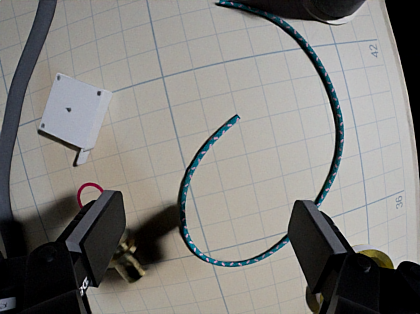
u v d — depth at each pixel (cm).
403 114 18.7
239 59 17.6
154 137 17.9
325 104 18.3
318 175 18.8
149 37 17.1
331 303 5.1
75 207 18.0
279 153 18.5
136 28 17.0
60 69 16.9
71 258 5.8
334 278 6.5
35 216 17.9
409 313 5.5
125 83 17.4
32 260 5.1
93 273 6.7
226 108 17.9
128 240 18.0
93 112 15.9
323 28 17.7
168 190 18.3
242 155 18.3
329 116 18.4
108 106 17.4
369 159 18.9
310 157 18.6
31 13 16.2
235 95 17.9
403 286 5.5
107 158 17.8
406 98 18.8
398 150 19.0
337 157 18.4
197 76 17.6
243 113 18.0
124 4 16.7
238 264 18.7
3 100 16.8
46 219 18.0
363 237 19.6
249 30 17.4
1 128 17.0
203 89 17.7
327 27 17.7
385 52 18.1
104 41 16.9
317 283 7.3
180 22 17.1
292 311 20.0
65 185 17.8
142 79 17.4
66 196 17.9
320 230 7.9
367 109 18.5
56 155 17.5
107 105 17.1
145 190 18.2
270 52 17.7
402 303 5.5
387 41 18.0
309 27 17.6
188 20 17.1
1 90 16.7
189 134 18.0
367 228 19.5
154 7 16.9
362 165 18.9
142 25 17.0
